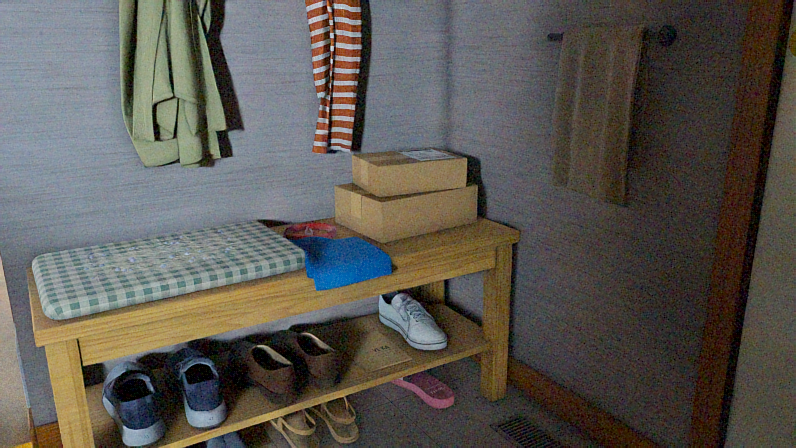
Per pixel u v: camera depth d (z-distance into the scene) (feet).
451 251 4.837
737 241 3.707
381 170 4.865
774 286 3.610
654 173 4.176
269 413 4.423
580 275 4.889
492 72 5.407
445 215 5.178
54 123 4.371
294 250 4.382
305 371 4.831
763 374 3.746
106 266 4.087
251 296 4.063
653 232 4.253
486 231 5.148
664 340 4.311
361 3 5.334
